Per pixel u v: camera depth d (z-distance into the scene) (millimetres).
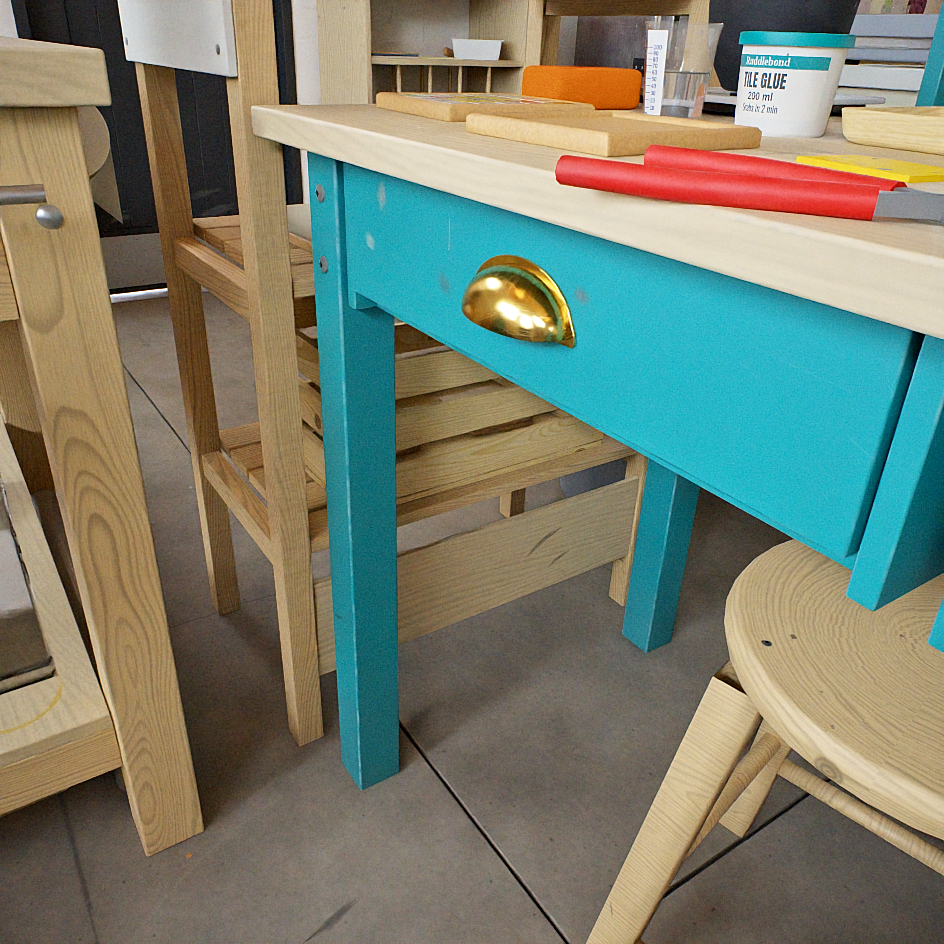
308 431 1047
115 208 1118
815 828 961
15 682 851
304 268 835
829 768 476
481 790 993
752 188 304
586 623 1287
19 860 889
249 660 1185
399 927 837
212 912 844
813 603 589
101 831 924
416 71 2950
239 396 2041
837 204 294
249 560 1409
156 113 938
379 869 894
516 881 887
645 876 638
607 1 1062
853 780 464
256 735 1059
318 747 1044
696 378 381
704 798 585
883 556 326
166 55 801
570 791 997
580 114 575
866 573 334
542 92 746
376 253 619
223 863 894
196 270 945
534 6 1172
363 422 766
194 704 1104
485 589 1127
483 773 1016
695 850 929
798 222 290
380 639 897
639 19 2877
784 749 829
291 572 922
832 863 920
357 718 930
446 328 559
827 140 571
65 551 1304
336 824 943
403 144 487
